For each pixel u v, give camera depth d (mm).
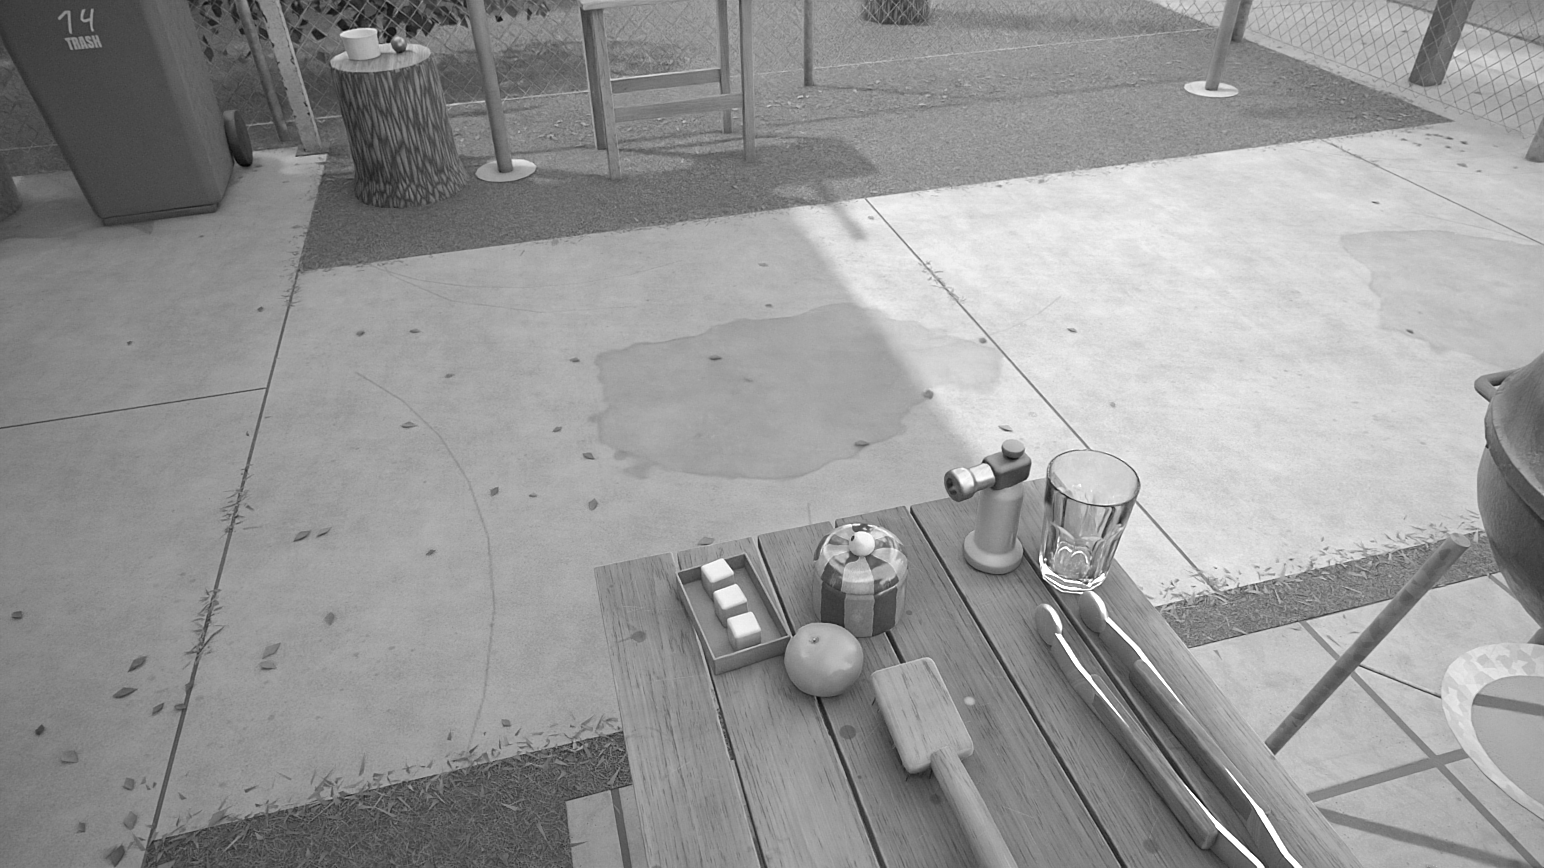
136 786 1505
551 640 1727
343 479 2107
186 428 2273
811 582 975
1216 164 3451
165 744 1566
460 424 2264
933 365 2428
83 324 2681
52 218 3270
